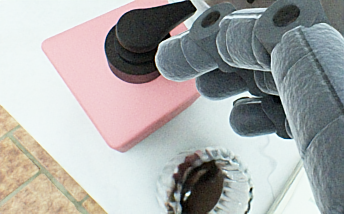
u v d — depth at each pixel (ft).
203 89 0.339
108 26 0.603
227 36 0.250
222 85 0.334
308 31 0.197
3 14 0.886
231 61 0.262
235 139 1.034
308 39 0.189
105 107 0.551
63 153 0.826
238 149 1.026
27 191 2.893
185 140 0.967
